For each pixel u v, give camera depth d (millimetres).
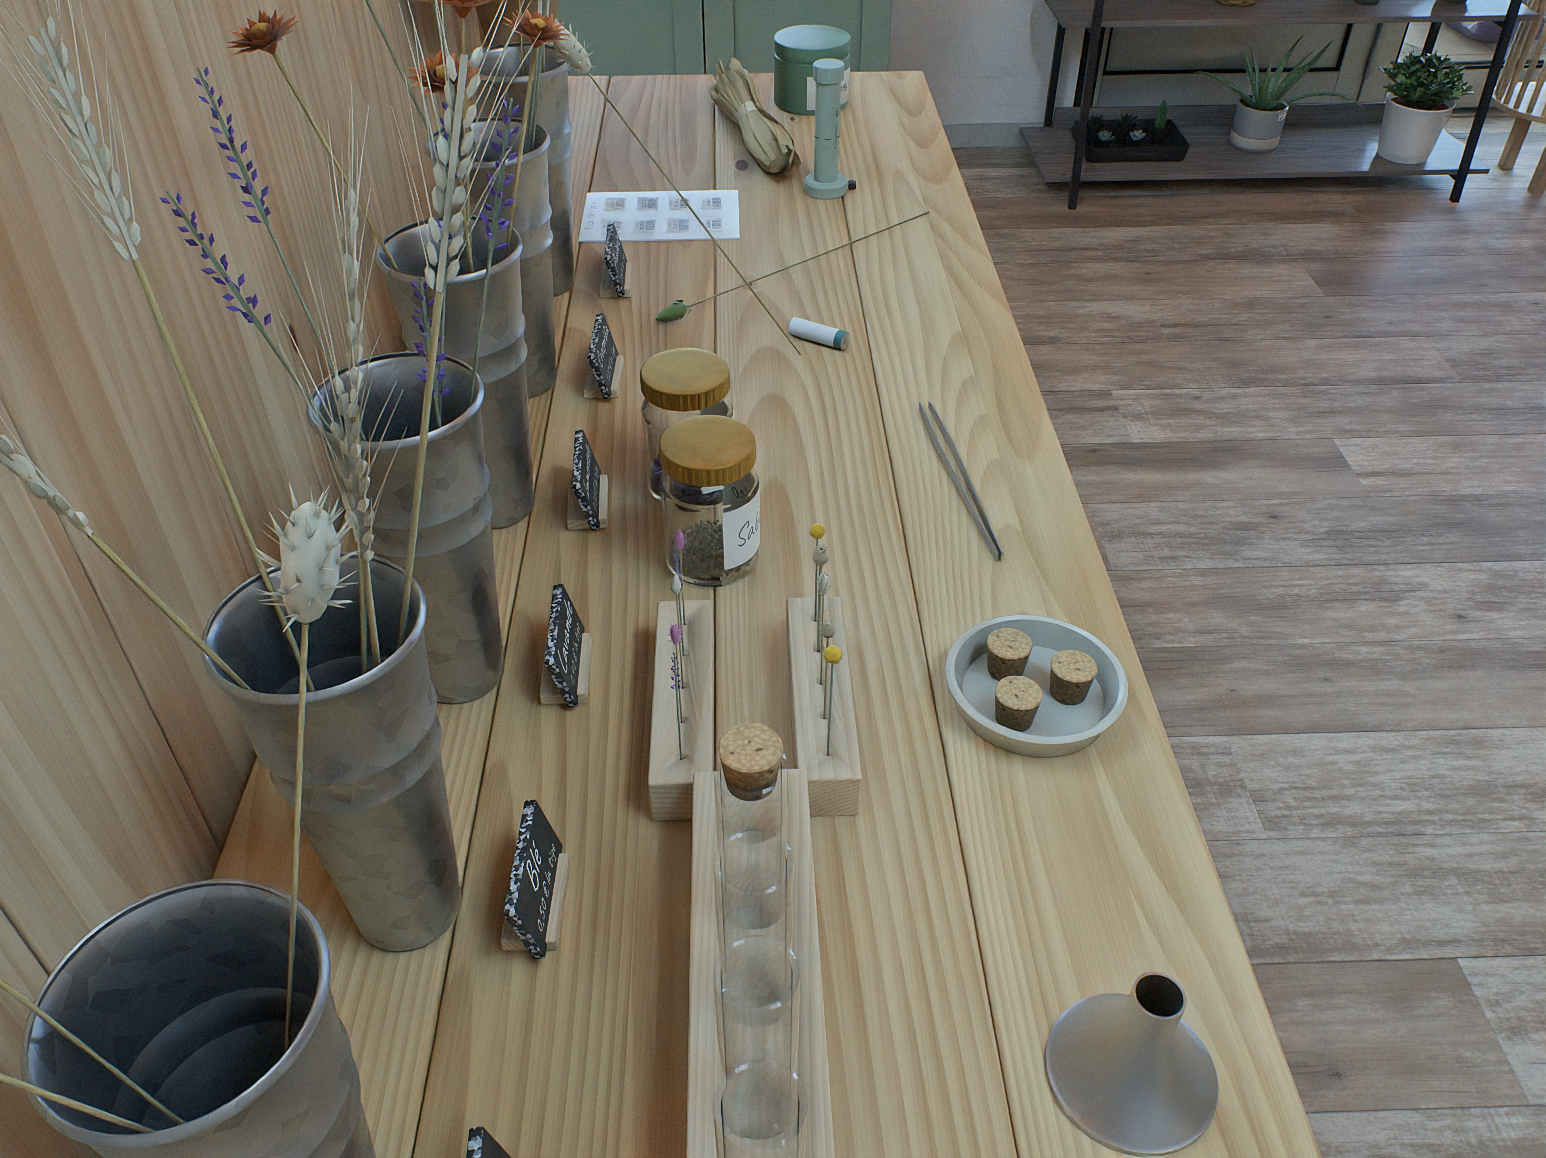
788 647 705
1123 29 3659
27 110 493
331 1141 384
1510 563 2202
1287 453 2461
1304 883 1694
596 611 756
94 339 540
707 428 742
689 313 1035
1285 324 2847
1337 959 1606
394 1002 558
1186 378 2674
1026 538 807
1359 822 1772
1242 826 1768
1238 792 1814
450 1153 507
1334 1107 1458
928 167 1260
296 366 788
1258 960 1605
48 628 499
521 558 798
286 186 778
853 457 876
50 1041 351
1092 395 2625
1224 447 2478
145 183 591
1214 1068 529
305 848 623
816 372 962
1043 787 650
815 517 824
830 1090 526
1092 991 561
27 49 494
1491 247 3136
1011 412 919
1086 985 563
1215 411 2576
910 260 1105
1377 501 2341
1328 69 3743
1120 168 3324
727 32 2959
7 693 470
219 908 386
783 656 725
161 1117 405
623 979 567
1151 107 3512
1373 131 3510
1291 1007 1555
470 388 590
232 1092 433
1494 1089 1473
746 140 1248
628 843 624
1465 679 1986
